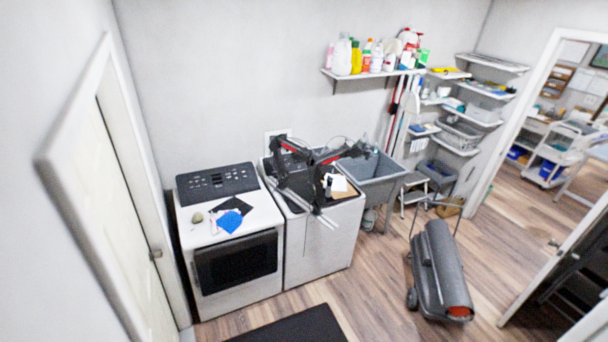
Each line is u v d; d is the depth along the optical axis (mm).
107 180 1095
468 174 3350
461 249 3080
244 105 2273
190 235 1841
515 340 2300
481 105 2971
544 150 3978
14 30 384
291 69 2277
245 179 2284
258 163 2490
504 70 2784
